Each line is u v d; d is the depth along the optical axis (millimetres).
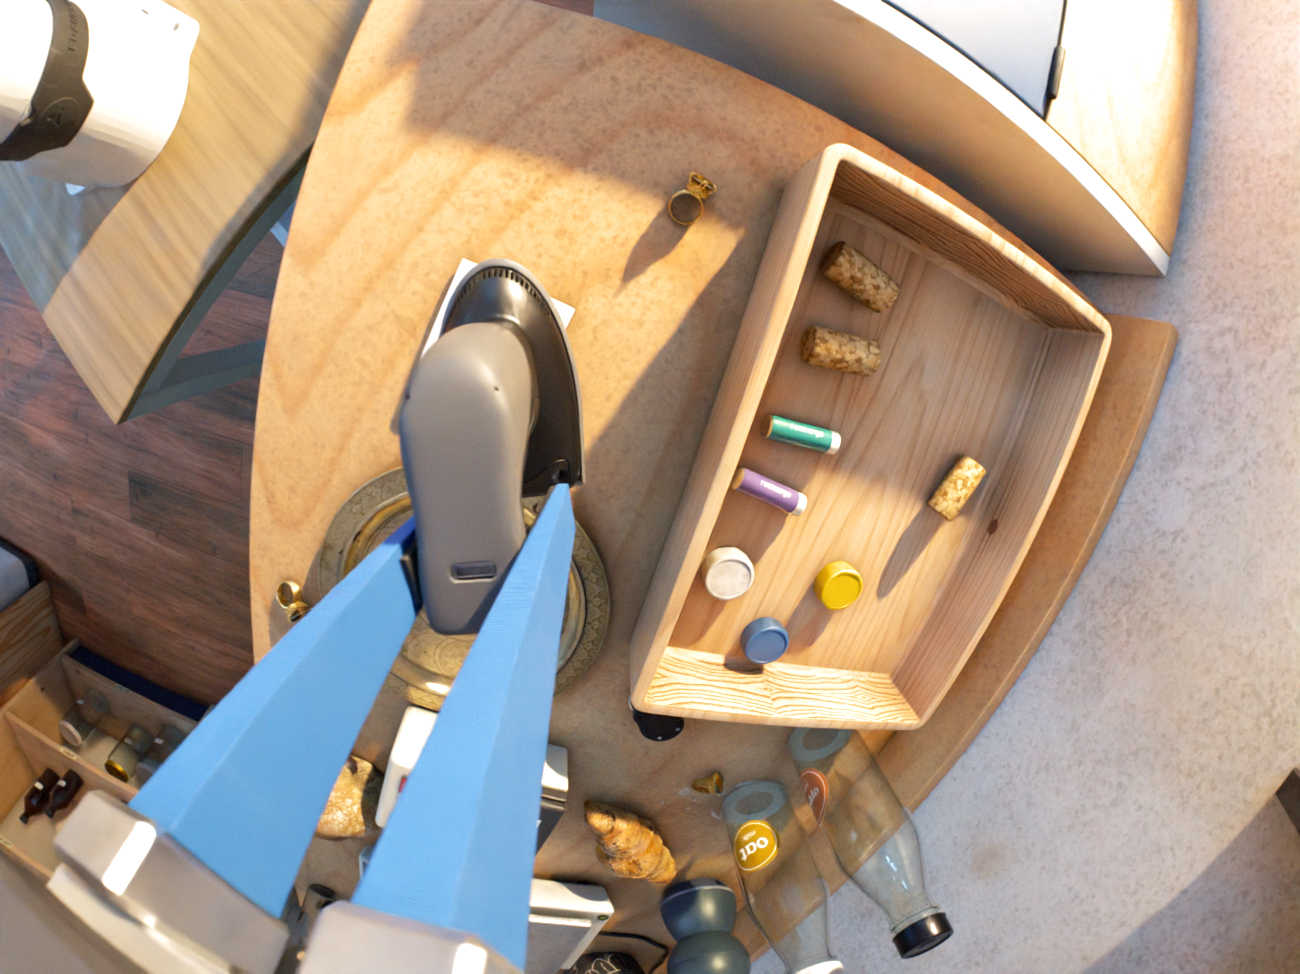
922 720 357
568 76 233
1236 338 213
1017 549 314
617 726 391
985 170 291
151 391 355
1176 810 183
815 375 302
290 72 261
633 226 269
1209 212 227
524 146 245
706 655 363
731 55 285
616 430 308
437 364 99
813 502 332
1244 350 206
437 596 107
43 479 1016
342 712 79
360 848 426
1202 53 195
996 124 230
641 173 258
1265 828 120
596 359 292
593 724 387
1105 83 207
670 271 280
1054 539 338
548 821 331
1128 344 294
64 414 973
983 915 280
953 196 279
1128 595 276
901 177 218
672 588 283
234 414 1083
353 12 252
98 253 272
